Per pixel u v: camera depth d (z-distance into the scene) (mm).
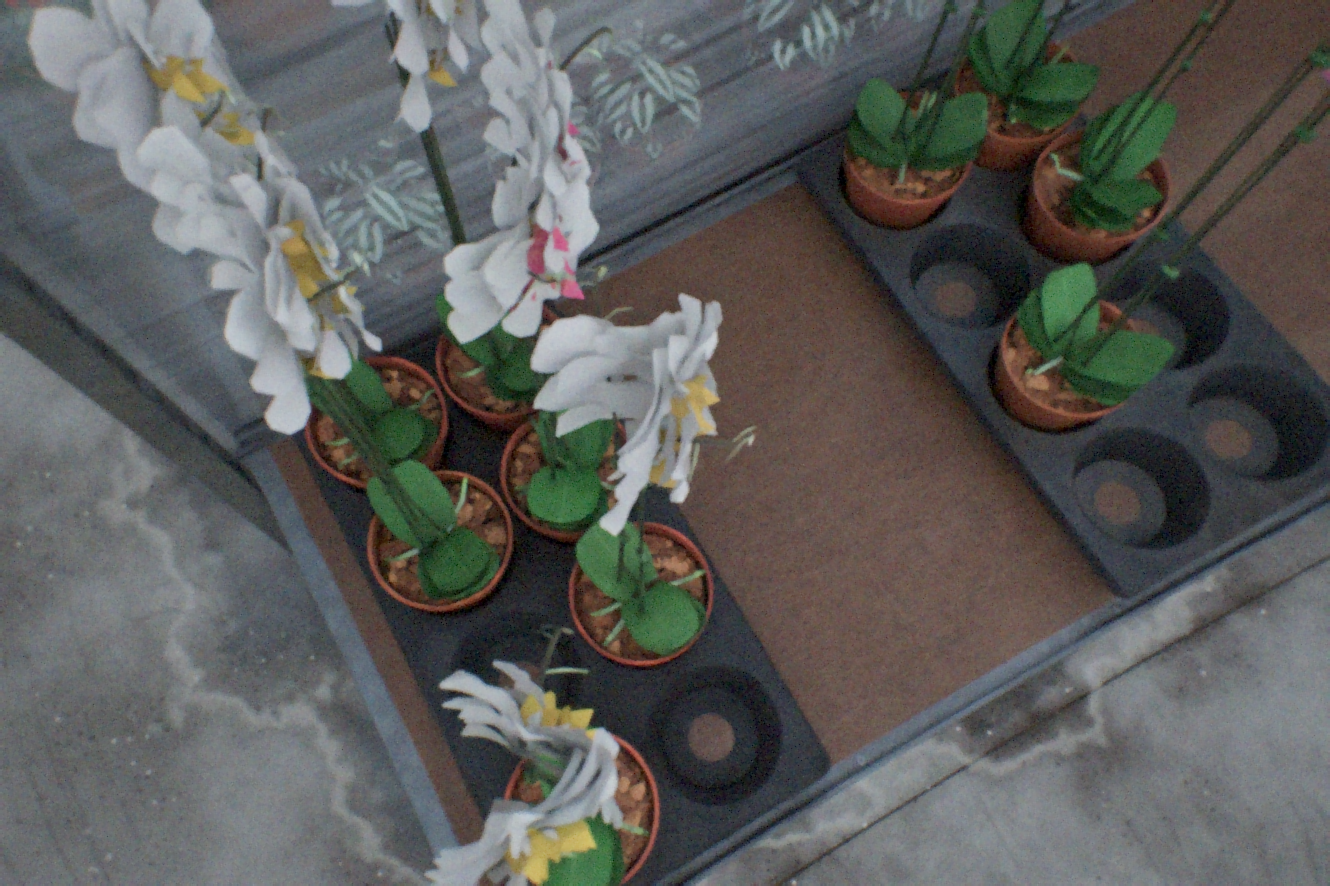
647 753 963
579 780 423
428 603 963
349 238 1139
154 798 2050
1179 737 2096
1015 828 2041
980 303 1163
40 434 2272
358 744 2078
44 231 837
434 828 993
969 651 1047
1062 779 2069
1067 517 1035
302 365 547
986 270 1173
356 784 2056
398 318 1206
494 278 546
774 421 1121
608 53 1268
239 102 604
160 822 2037
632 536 932
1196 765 2081
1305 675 2136
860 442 1114
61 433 2273
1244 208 1201
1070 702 2113
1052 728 2097
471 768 959
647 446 470
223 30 839
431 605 948
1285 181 1211
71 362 827
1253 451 1112
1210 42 1267
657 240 1187
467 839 991
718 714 1024
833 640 1049
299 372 555
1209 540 1029
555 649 1042
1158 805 2058
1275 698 2122
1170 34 1271
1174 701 2117
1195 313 1140
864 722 1025
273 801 2047
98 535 2206
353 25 844
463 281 565
